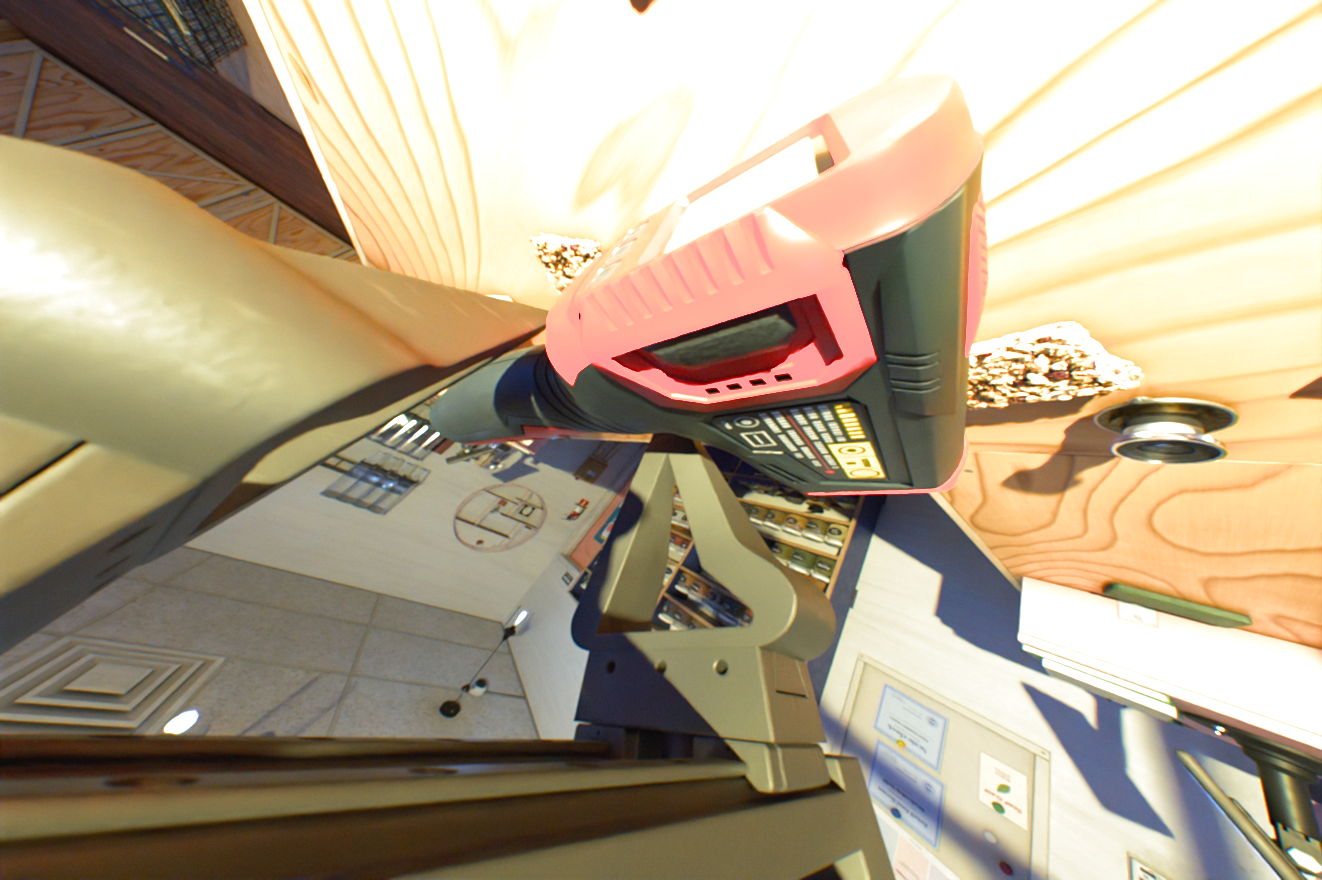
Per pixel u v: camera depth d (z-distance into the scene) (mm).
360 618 2534
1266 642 458
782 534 2205
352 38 243
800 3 143
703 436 74
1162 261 168
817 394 51
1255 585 372
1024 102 142
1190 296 176
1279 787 456
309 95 311
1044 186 162
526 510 3646
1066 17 121
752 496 2634
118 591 1824
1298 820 436
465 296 51
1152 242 164
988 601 1365
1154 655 502
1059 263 186
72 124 2002
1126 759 950
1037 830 943
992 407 278
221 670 1660
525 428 98
